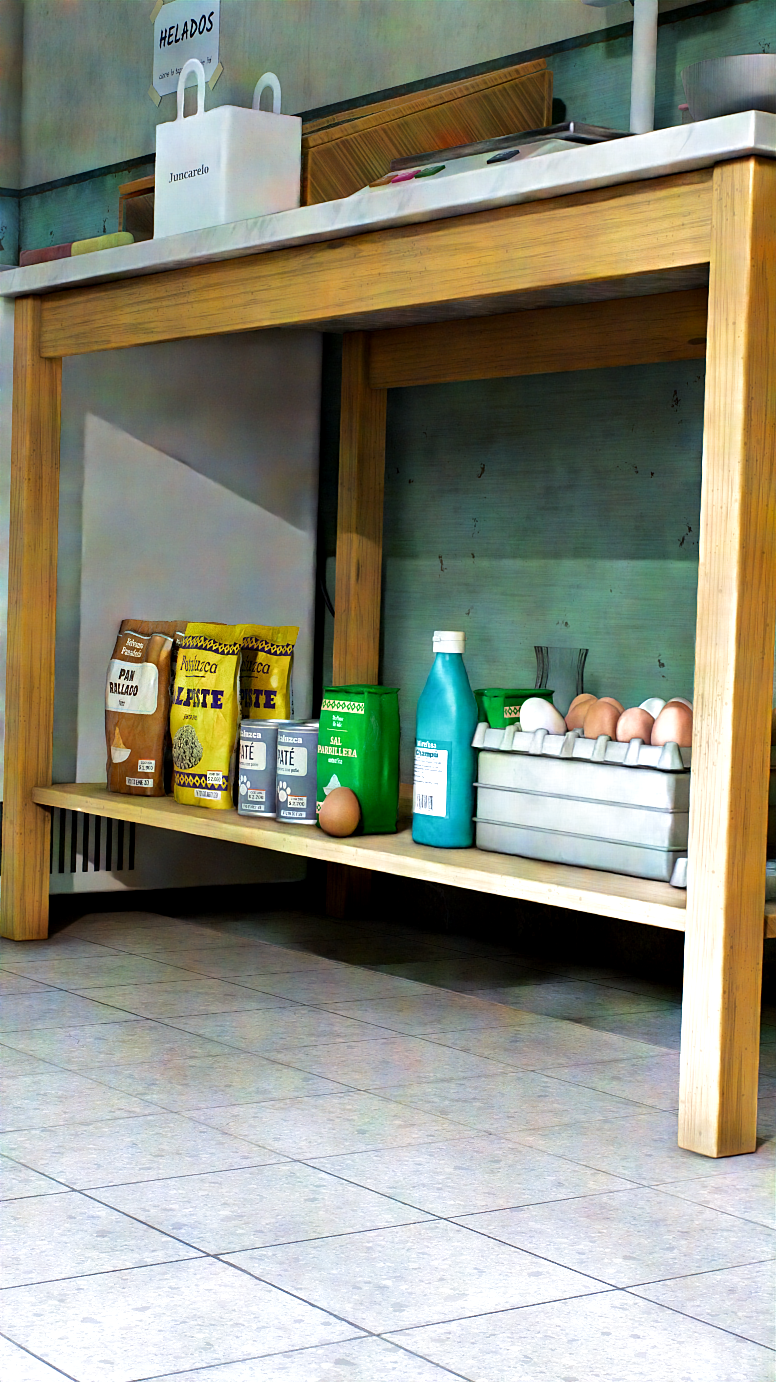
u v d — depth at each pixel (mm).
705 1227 1743
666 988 2819
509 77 2894
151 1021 2500
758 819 1965
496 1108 2126
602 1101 2170
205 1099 2126
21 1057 2290
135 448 3222
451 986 2784
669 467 2877
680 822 2196
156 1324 1473
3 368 3103
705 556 1966
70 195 4166
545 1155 1953
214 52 3759
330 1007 2618
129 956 2936
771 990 2725
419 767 2461
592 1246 1682
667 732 2209
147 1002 2614
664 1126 2075
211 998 2652
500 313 3046
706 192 1987
